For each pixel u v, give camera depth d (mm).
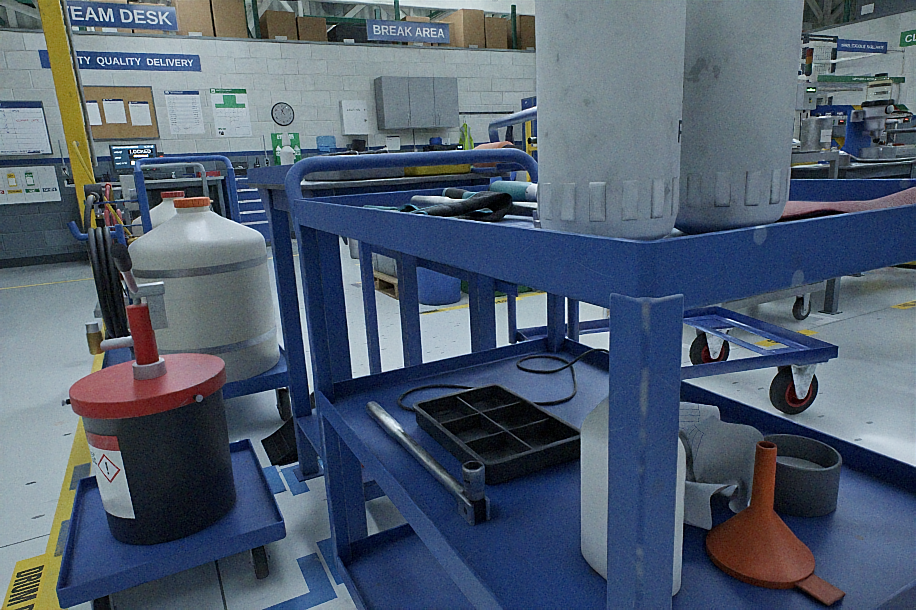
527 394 1072
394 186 1304
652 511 343
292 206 1031
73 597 1172
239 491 1542
